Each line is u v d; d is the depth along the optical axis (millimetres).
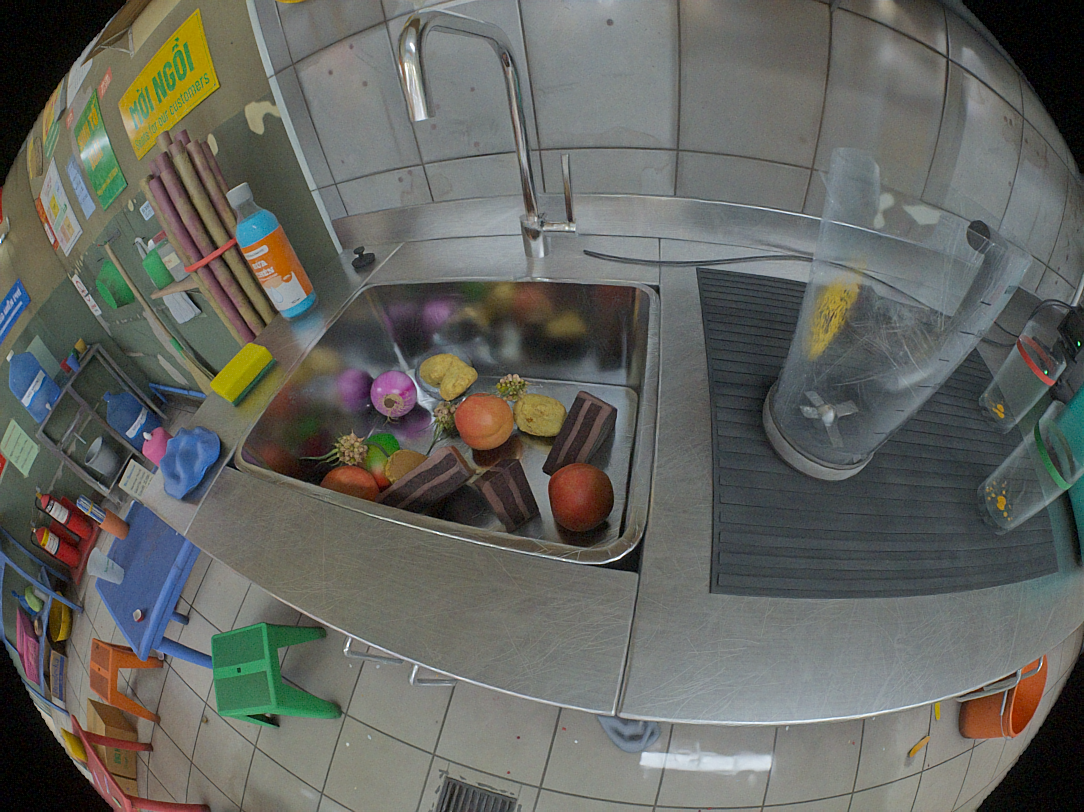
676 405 330
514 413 556
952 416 270
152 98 364
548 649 217
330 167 541
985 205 277
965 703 465
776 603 212
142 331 1239
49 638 613
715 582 228
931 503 223
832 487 253
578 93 399
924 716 528
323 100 435
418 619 236
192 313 954
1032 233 238
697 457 294
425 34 184
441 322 583
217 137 485
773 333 372
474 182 538
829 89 290
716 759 661
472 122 457
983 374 293
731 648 200
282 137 496
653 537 258
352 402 559
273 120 466
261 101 430
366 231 633
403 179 550
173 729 663
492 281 500
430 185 553
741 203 459
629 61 349
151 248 658
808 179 400
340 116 460
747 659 193
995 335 337
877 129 299
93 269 916
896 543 211
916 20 132
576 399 503
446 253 579
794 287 424
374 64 387
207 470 342
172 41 260
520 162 424
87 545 1156
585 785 669
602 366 582
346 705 829
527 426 548
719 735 702
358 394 572
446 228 603
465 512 498
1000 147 188
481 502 505
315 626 991
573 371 606
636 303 472
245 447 367
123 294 951
